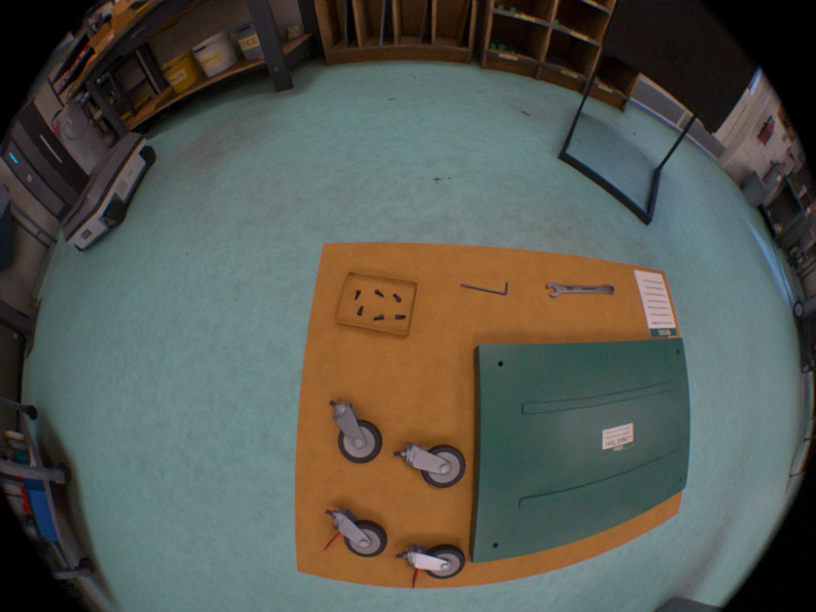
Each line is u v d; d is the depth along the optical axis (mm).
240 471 417
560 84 936
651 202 604
